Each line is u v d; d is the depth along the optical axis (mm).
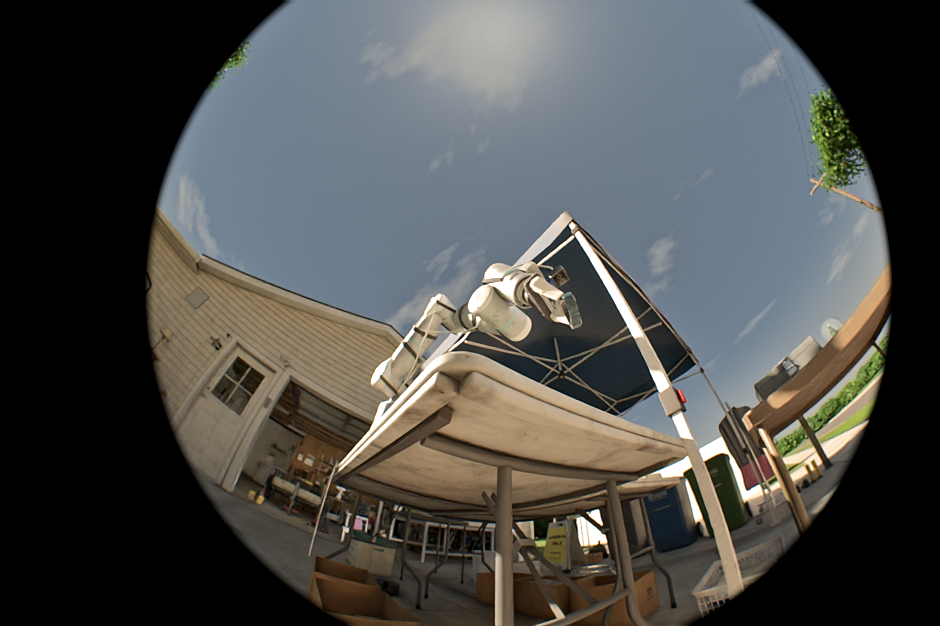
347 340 3954
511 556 219
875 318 255
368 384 3724
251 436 1687
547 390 274
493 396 224
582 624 447
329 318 3871
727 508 1421
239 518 599
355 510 857
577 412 288
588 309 2318
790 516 623
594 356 2892
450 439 320
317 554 877
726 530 194
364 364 3919
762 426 350
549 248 1809
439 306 983
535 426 303
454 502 772
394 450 335
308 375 2965
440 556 2874
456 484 551
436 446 296
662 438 404
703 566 711
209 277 2133
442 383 220
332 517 3509
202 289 1943
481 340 2407
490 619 563
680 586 568
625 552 309
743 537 847
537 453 373
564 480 525
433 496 743
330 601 241
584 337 2794
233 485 1099
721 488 1629
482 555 1243
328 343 3600
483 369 233
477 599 849
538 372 3039
